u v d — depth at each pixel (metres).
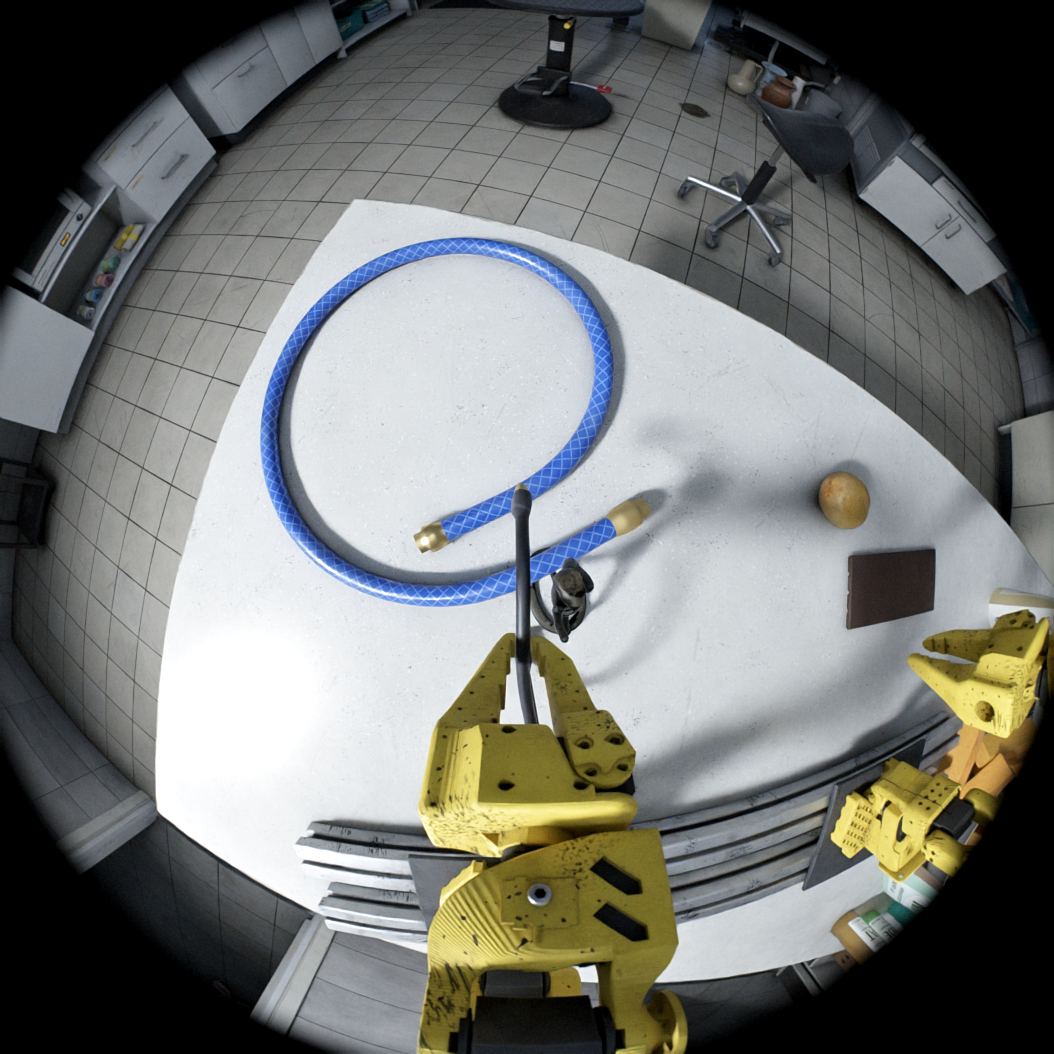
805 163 0.673
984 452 1.127
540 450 0.304
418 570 0.299
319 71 1.248
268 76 0.974
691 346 0.310
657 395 0.307
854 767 0.271
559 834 0.096
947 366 1.150
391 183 1.176
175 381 1.130
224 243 1.167
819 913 0.271
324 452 0.304
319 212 1.170
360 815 0.286
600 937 0.063
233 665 0.293
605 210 1.167
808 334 1.143
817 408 0.308
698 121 1.216
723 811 0.275
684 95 1.233
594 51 1.260
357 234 0.317
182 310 1.149
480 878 0.079
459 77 1.231
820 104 1.032
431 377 0.307
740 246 1.163
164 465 1.112
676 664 0.295
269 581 0.298
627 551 0.300
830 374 0.310
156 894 0.981
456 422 0.305
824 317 1.149
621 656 0.295
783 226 1.175
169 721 0.289
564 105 1.163
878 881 0.272
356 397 0.307
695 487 0.303
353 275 0.297
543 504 0.302
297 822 0.284
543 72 1.003
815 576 0.299
